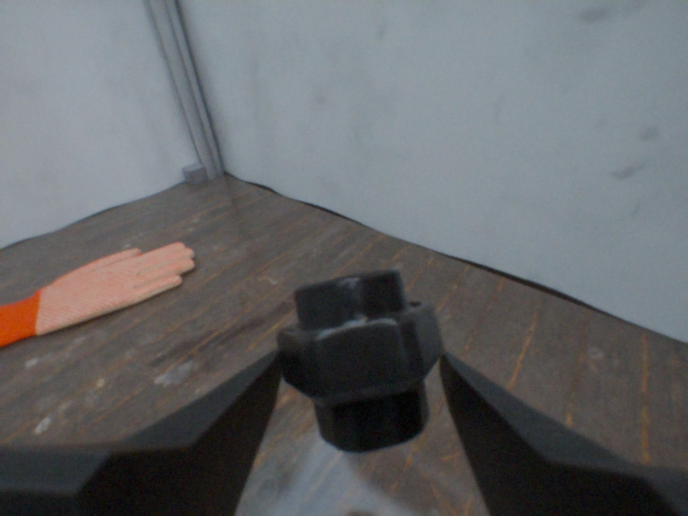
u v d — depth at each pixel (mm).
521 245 369
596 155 284
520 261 380
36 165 508
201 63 596
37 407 281
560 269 355
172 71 584
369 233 492
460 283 387
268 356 110
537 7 257
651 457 226
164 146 654
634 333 314
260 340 331
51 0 456
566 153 296
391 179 431
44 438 259
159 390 289
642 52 235
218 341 332
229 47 525
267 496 218
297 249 466
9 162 479
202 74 613
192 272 433
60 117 515
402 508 209
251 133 607
